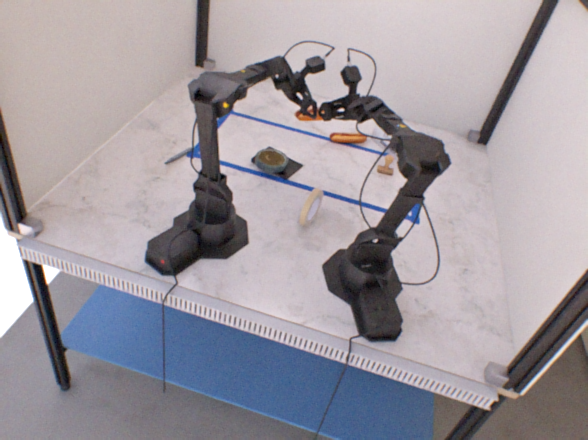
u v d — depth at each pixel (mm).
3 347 1773
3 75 1036
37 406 1631
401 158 934
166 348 1609
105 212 1294
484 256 1414
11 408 1612
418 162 913
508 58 1776
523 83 1712
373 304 1127
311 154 1688
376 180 1630
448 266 1354
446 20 1753
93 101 1400
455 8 1721
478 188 1698
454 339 1156
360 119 1249
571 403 1994
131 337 1620
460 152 1879
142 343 1609
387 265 1196
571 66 1324
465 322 1203
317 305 1167
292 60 1993
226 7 1931
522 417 1906
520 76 1765
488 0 1680
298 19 1886
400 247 1383
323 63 1302
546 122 1385
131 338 1617
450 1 1712
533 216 1280
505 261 1383
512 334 1194
